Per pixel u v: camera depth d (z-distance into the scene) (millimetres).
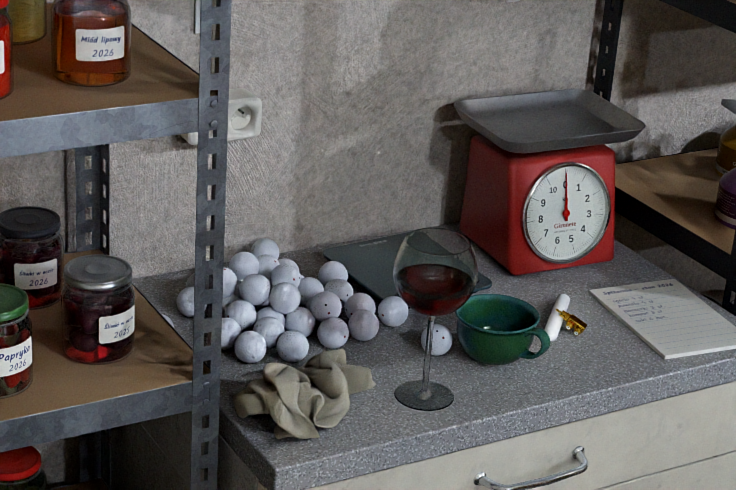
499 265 2448
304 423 1925
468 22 2449
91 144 1734
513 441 2114
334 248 2421
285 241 2443
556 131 2421
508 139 2377
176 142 2280
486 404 2062
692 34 2687
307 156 2401
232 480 2013
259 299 2169
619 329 2279
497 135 2326
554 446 2157
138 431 2297
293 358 2114
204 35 1748
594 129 2440
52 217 2067
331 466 1932
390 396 2065
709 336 2263
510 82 2536
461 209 2590
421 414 2029
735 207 2439
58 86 1783
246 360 2107
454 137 2524
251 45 2278
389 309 2217
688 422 2275
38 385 1896
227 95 1792
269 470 1906
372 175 2474
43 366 1938
